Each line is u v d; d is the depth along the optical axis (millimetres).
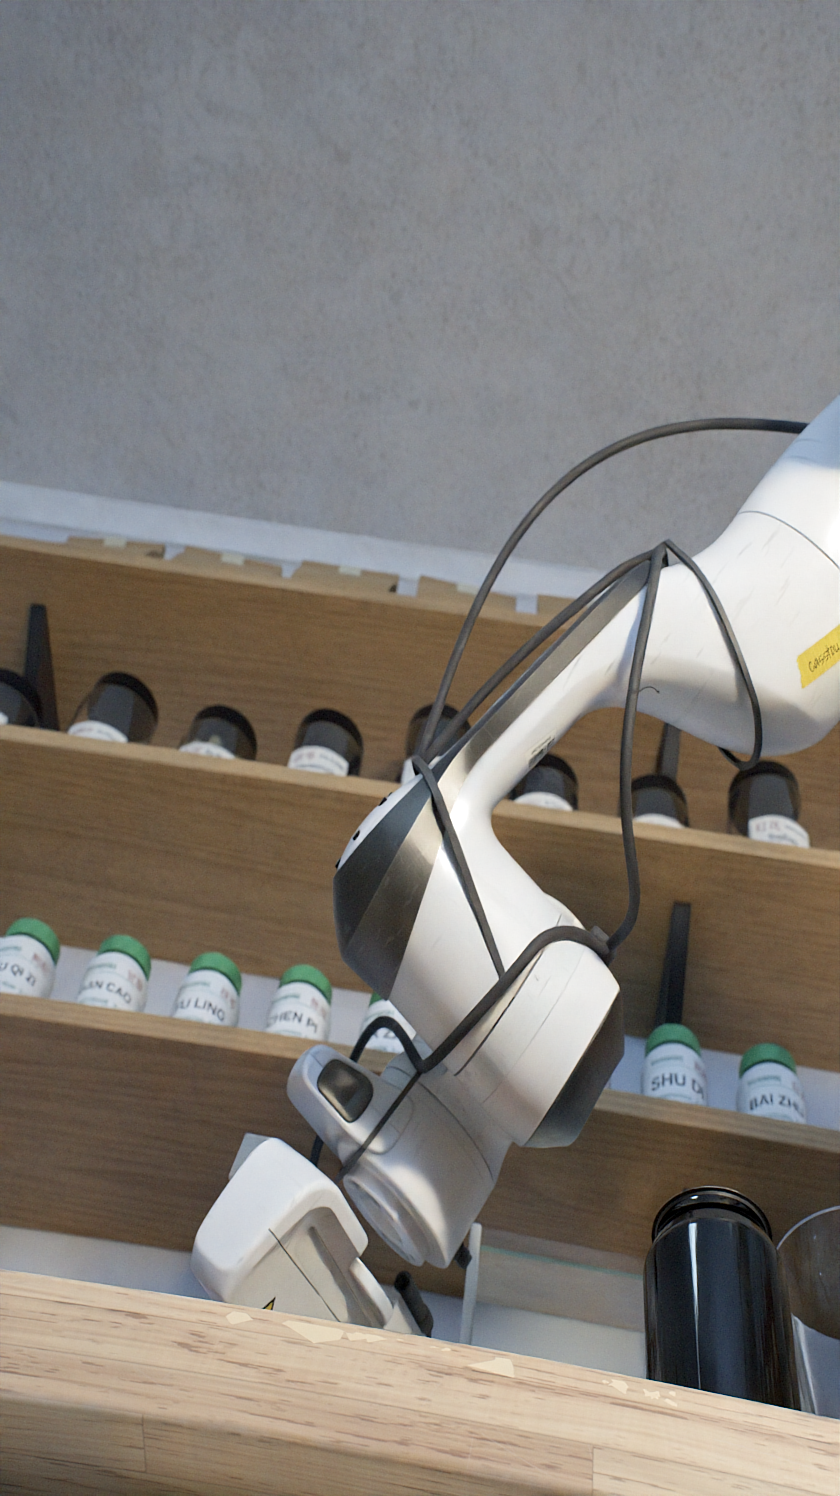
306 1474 495
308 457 2025
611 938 784
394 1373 504
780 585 759
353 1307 789
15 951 1247
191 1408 492
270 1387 498
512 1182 1180
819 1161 1120
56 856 1462
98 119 1836
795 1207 1149
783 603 757
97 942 1514
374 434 1994
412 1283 842
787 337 1855
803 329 1848
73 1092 1192
